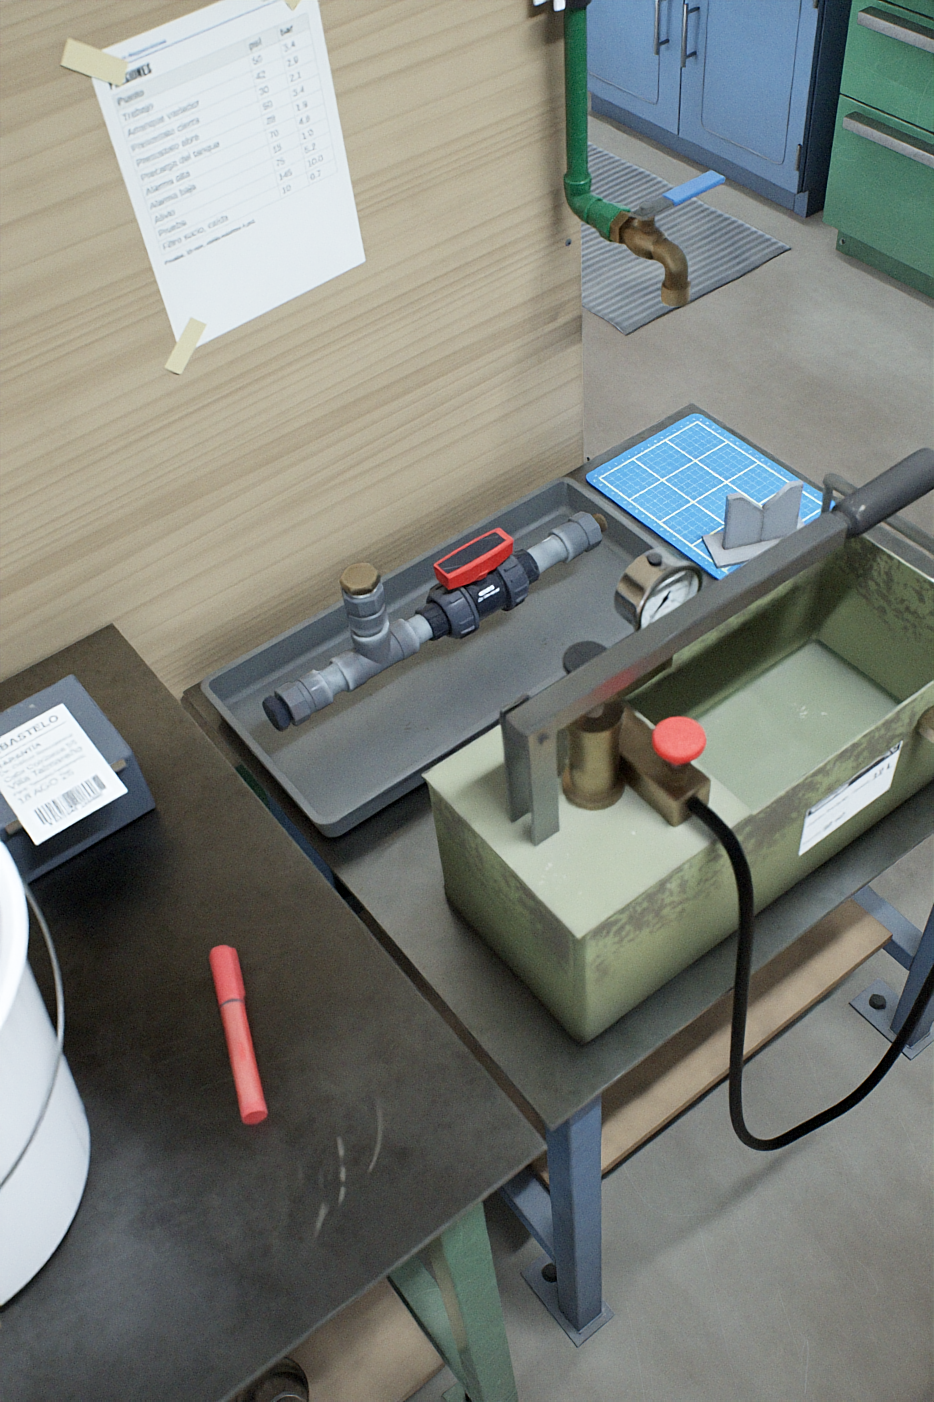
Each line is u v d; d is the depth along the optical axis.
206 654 1.357
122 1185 0.891
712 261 3.071
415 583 1.409
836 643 1.294
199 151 1.029
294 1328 0.824
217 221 1.074
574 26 1.130
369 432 1.314
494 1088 0.915
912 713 1.076
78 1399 0.807
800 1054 1.812
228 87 1.013
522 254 1.299
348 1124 0.907
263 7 0.992
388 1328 1.420
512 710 0.911
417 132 1.141
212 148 1.034
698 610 0.954
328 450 1.295
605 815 1.003
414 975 1.692
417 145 1.149
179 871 1.053
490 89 1.161
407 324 1.262
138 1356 0.820
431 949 1.139
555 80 1.199
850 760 1.053
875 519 1.013
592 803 1.000
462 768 1.042
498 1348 1.222
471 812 1.014
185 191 1.041
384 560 1.439
